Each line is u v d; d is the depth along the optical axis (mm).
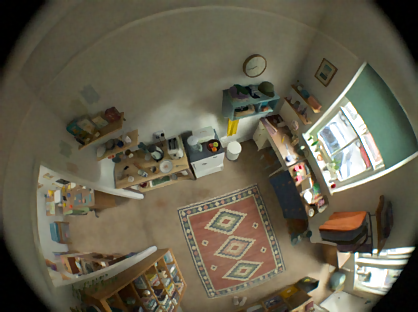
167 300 816
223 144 2499
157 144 1728
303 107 1464
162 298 809
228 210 2115
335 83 810
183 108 1363
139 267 959
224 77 1141
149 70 823
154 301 650
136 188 2114
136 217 2061
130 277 676
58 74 361
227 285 1480
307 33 683
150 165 1600
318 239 1482
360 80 496
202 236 1932
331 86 882
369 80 389
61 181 1220
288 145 1784
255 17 587
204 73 1037
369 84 409
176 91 1124
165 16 477
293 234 1807
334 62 685
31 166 282
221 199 2203
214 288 1458
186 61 872
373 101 435
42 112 407
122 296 494
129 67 720
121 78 766
